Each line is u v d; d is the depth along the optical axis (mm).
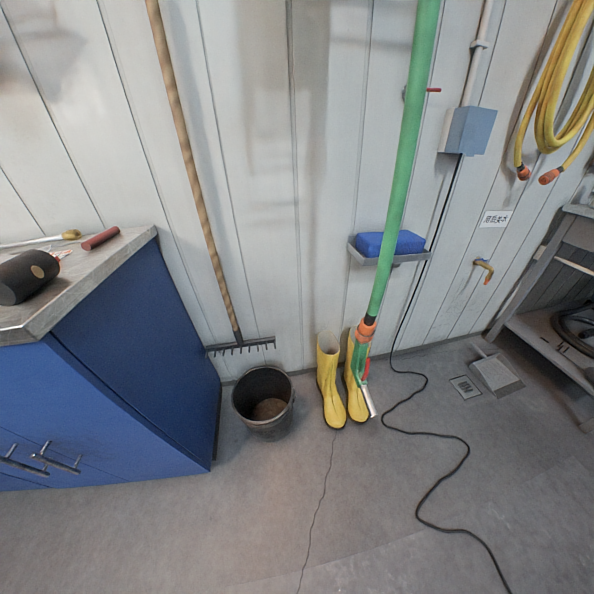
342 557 547
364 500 668
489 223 760
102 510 624
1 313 225
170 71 345
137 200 505
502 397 940
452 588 467
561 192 733
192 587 490
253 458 795
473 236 789
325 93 447
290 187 568
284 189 568
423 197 653
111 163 443
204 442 694
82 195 466
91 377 307
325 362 836
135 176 472
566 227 769
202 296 724
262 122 463
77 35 301
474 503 625
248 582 504
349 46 397
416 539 568
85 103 366
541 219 802
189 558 543
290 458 794
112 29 310
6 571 460
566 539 505
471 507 617
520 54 435
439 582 481
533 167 650
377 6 358
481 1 364
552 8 375
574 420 803
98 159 432
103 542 554
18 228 468
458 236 776
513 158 615
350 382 969
